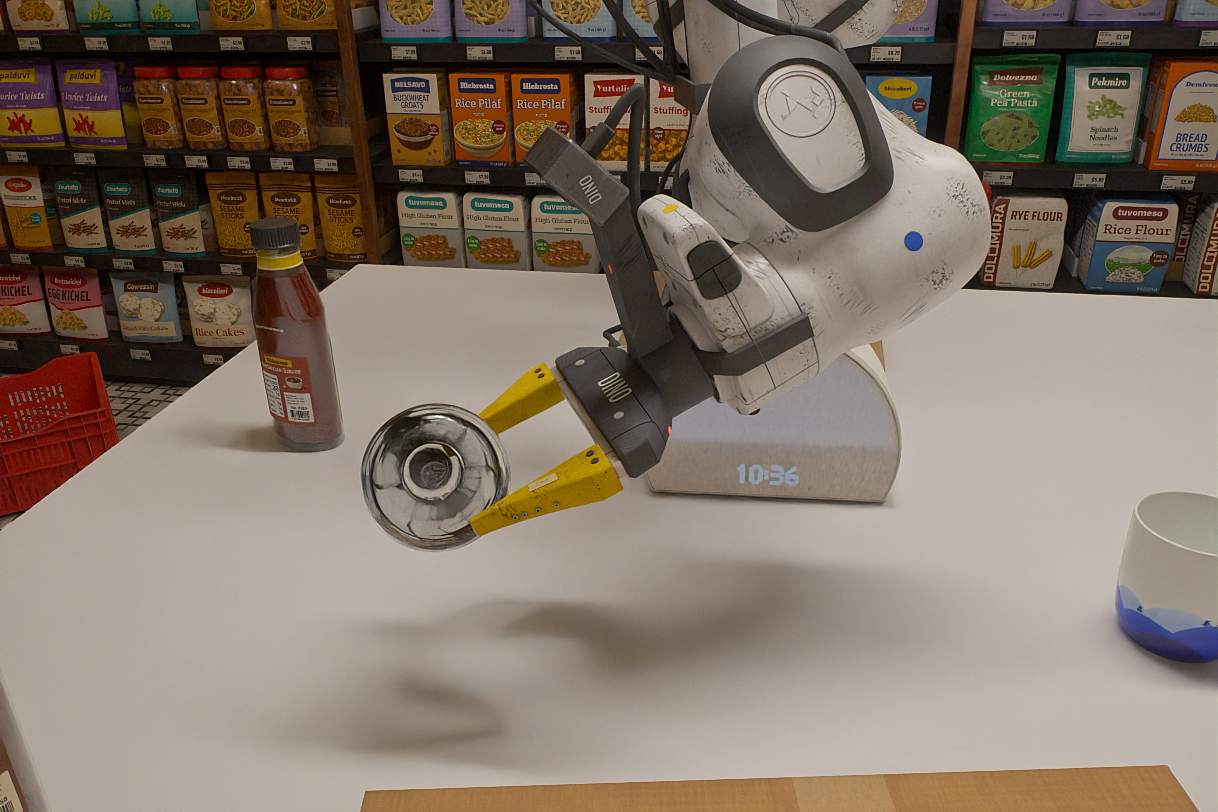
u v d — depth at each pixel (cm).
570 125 230.0
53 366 254.1
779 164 52.7
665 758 54.2
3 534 76.0
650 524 75.2
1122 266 217.2
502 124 232.8
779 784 52.0
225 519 77.2
